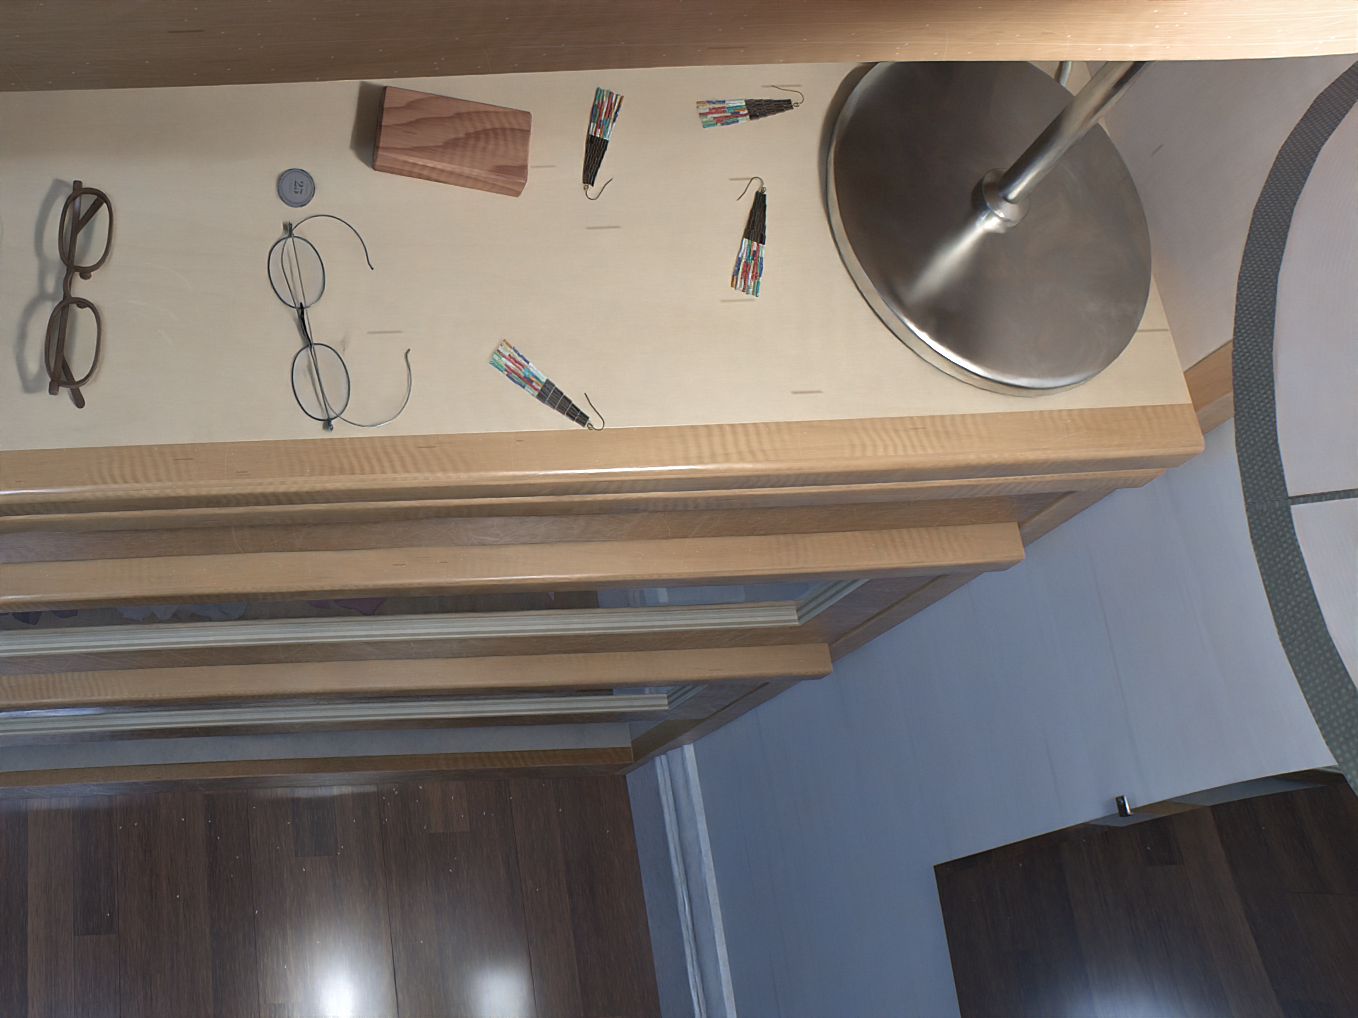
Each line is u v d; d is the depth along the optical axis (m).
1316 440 0.344
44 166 0.821
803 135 0.834
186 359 0.776
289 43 0.450
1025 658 0.986
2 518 0.774
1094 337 0.767
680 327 0.787
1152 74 0.798
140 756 1.685
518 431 0.762
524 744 1.697
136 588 0.916
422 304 0.790
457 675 1.198
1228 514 0.787
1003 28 0.459
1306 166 0.381
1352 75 0.397
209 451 0.755
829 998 1.284
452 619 1.145
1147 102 0.803
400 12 0.439
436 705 1.426
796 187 0.821
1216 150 0.750
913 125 0.816
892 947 1.172
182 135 0.830
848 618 1.135
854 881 1.238
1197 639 0.813
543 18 0.446
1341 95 0.392
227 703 1.452
